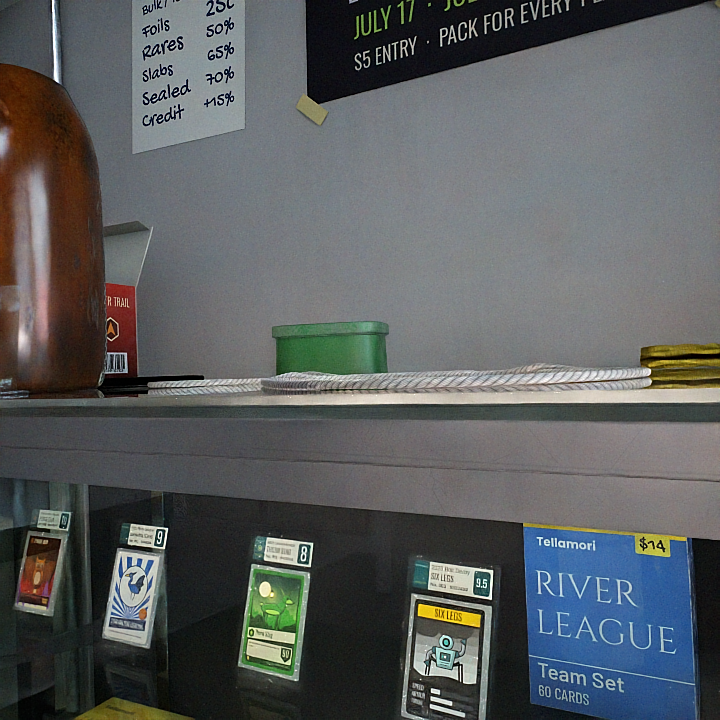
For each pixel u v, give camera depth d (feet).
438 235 2.444
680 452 0.544
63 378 1.758
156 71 3.199
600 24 2.141
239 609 2.856
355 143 2.628
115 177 3.360
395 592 2.465
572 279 2.196
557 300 2.222
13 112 1.721
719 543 1.919
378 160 2.574
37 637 3.495
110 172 3.380
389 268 2.550
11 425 1.026
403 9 2.507
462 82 2.394
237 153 2.943
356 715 2.554
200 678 2.975
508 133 2.307
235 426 0.792
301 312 2.765
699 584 1.946
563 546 1.888
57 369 1.742
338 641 2.596
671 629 1.753
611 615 1.826
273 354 2.842
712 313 1.986
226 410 0.981
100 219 1.926
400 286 2.526
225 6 2.971
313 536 2.656
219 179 2.998
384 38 2.550
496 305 2.331
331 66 2.675
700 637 1.945
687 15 2.018
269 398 2.740
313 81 2.721
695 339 2.009
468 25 2.373
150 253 3.230
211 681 2.941
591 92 2.164
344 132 2.654
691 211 2.014
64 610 3.581
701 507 0.537
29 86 1.777
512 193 2.300
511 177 2.302
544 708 2.181
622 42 2.114
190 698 3.008
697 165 2.005
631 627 1.802
